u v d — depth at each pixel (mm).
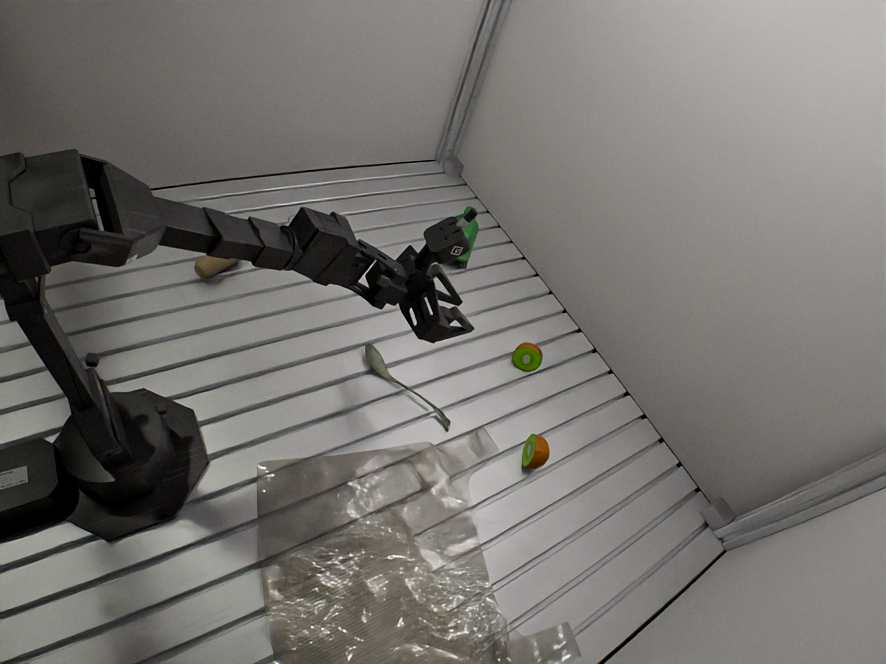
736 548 758
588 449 846
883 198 512
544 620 635
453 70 1054
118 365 678
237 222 436
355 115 1025
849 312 576
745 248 677
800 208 598
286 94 905
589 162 881
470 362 875
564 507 750
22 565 498
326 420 739
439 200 1149
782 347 665
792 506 662
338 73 925
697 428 823
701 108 676
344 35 866
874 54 476
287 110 934
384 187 1120
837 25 498
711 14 621
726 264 709
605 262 911
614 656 619
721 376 761
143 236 327
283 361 766
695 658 459
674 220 765
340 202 1043
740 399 741
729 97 637
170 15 687
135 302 749
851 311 574
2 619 457
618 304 910
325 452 700
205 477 623
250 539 594
